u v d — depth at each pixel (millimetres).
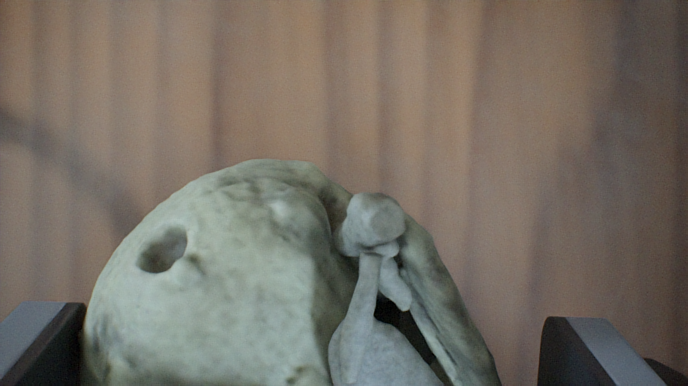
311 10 149
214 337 101
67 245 141
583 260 148
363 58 149
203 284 101
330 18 149
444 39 150
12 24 144
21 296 139
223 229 103
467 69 150
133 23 146
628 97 152
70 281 140
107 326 104
